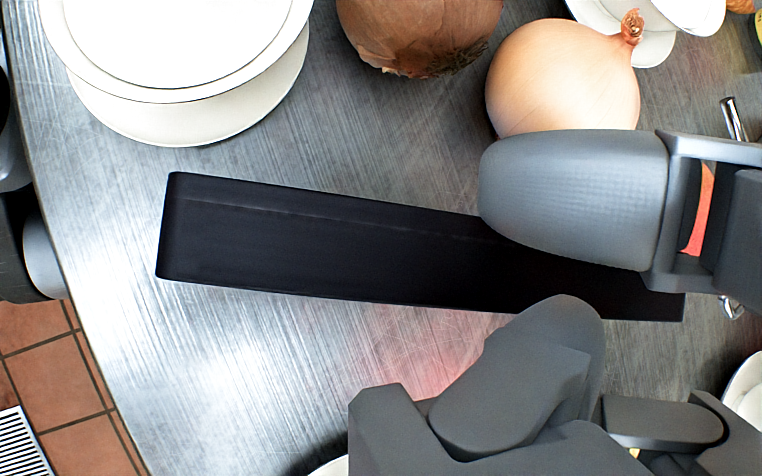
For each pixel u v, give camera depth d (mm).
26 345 934
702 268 73
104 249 196
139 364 199
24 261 346
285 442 217
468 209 246
